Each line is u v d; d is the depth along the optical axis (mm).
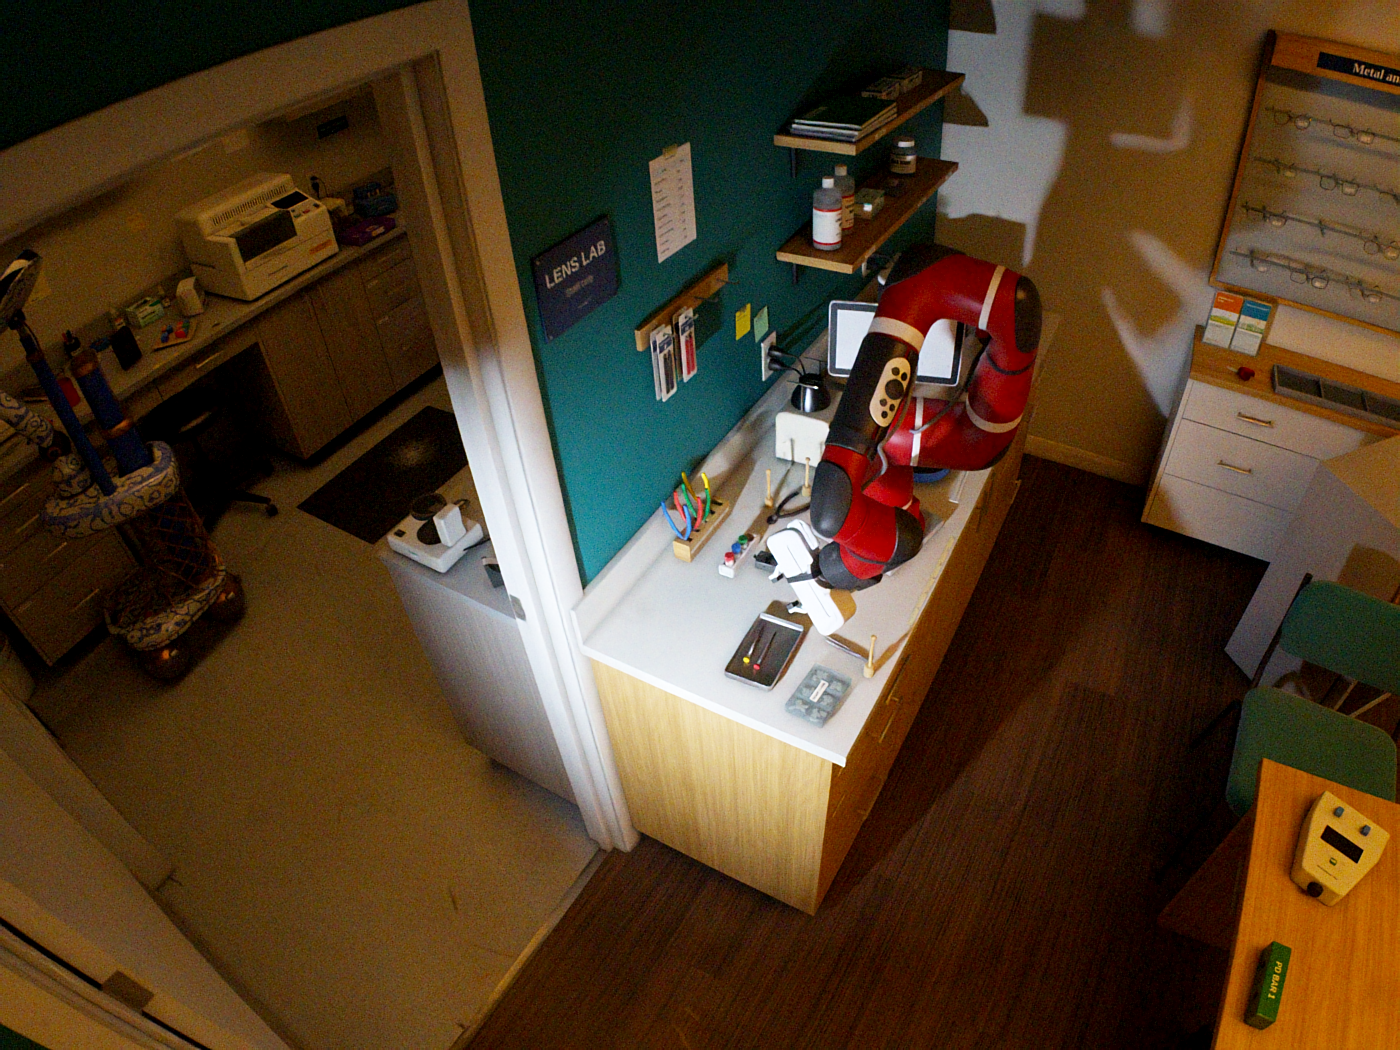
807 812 1687
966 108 2788
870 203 2068
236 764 2567
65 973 861
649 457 1742
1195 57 2258
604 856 2291
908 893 2141
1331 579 2114
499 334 1214
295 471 3825
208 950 2016
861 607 1717
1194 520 2901
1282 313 2596
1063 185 2777
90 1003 887
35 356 2054
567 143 1211
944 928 2053
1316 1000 1144
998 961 1966
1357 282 2357
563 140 1201
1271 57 2124
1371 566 1962
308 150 3779
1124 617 2812
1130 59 2376
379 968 2044
